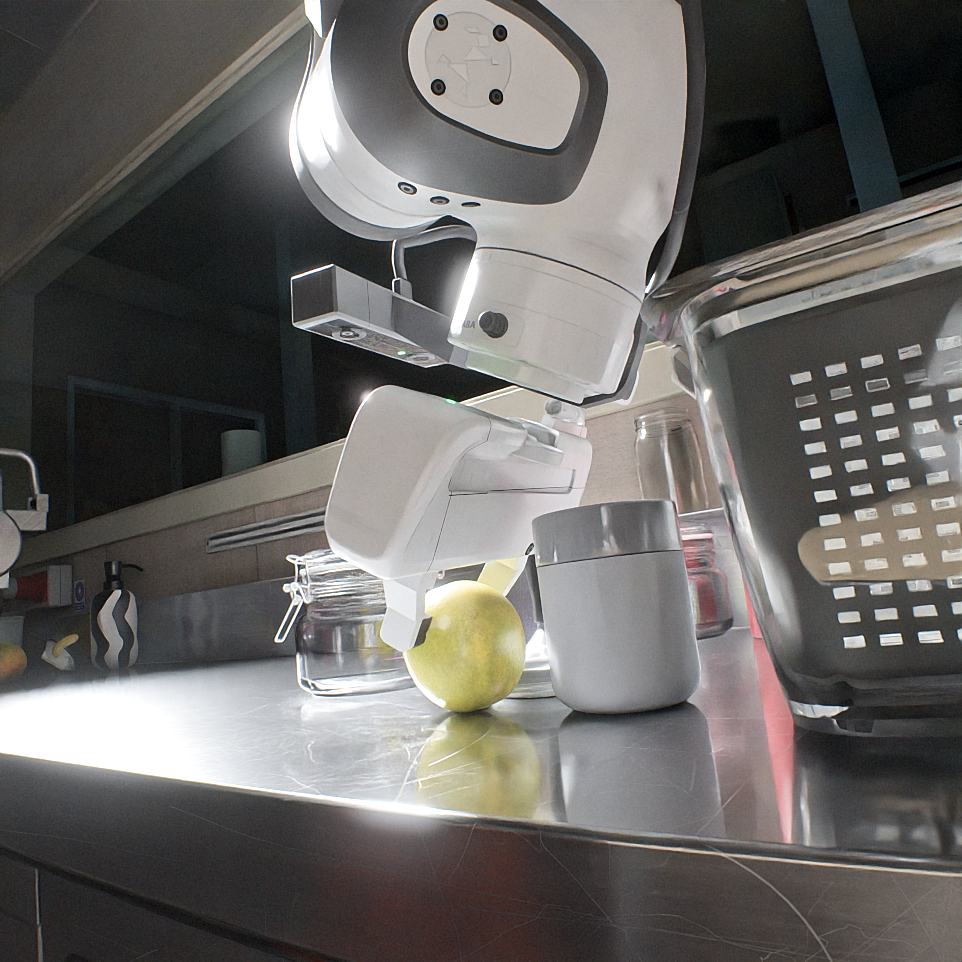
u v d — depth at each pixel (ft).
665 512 1.001
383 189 0.921
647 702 0.936
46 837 1.033
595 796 0.602
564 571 0.993
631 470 2.948
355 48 0.782
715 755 0.690
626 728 0.868
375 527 0.848
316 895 0.682
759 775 0.604
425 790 0.683
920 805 0.481
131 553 5.285
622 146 0.925
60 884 1.129
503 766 0.746
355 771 0.795
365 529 0.855
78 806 0.979
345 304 1.074
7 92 7.707
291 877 0.705
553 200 0.911
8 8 6.632
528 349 0.967
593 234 0.955
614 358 1.028
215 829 0.785
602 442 3.038
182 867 0.818
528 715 1.040
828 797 0.524
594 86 0.857
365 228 1.195
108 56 6.443
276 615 3.384
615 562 0.960
